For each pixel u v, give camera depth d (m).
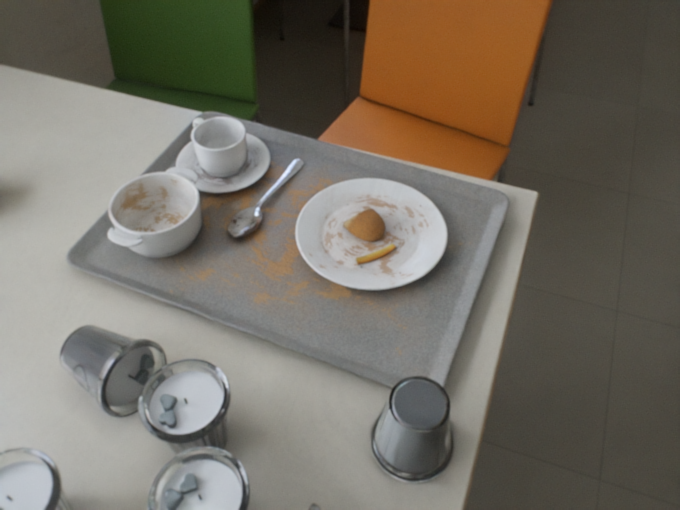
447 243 0.868
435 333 0.770
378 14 1.420
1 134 1.035
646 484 1.398
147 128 1.045
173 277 0.828
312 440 0.686
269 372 0.741
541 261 1.826
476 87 1.397
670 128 2.234
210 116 1.043
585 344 1.639
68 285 0.827
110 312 0.798
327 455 0.675
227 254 0.855
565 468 1.422
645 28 2.685
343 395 0.721
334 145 0.988
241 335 0.775
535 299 1.735
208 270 0.836
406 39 1.419
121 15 1.501
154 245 0.818
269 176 0.958
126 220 0.871
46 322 0.788
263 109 2.307
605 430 1.482
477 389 0.727
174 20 1.470
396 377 0.730
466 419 0.702
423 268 0.816
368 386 0.729
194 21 1.457
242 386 0.729
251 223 0.889
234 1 1.399
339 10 2.750
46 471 0.579
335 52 2.561
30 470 0.579
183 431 0.605
